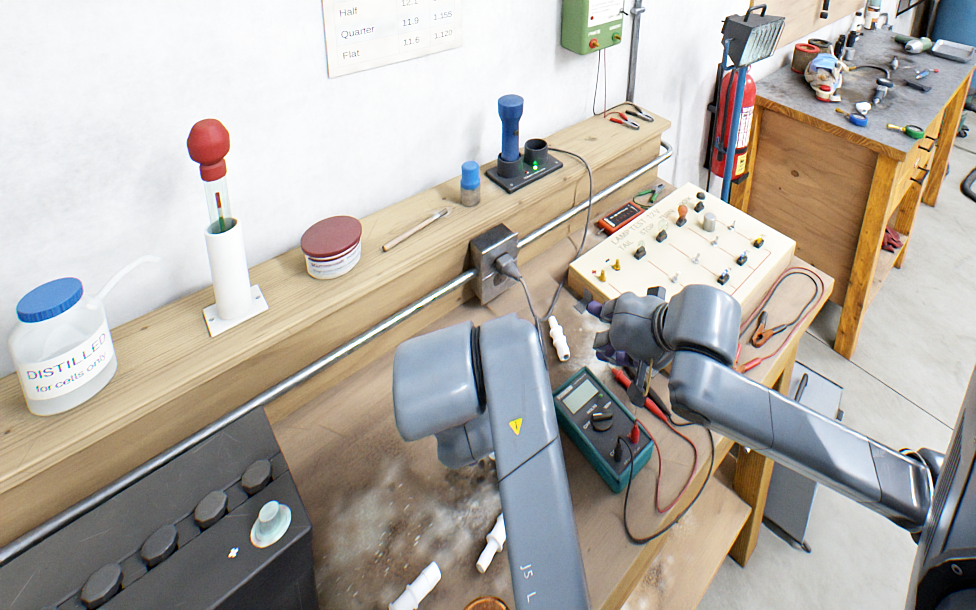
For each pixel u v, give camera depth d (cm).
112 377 67.4
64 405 62.7
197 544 51.4
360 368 89.4
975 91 390.8
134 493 55.0
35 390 61.1
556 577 40.8
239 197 84.8
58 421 62.1
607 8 127.3
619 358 82.4
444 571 65.2
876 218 180.6
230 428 61.5
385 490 73.0
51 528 60.1
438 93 107.8
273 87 84.6
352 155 97.3
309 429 79.8
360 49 93.2
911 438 170.3
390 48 97.2
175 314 76.6
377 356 91.4
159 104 74.3
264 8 81.1
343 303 81.6
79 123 68.6
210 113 79.1
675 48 169.9
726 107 186.8
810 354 197.4
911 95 213.3
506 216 103.5
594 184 126.3
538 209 113.4
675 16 165.5
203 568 49.8
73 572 49.0
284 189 89.7
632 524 71.0
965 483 32.3
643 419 84.2
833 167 193.5
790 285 112.9
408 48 99.9
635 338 73.4
